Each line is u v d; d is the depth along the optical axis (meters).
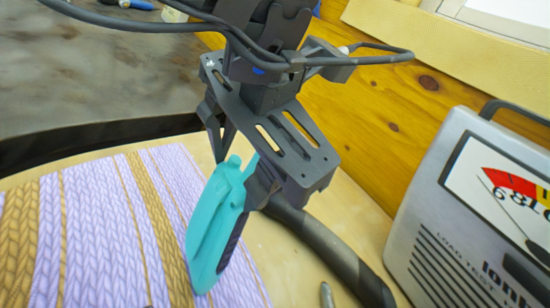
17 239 0.281
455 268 0.401
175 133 0.701
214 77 0.265
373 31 0.619
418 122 0.551
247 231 0.366
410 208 0.424
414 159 0.546
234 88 0.257
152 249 0.301
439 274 0.407
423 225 0.415
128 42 0.708
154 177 0.368
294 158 0.206
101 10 0.825
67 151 0.527
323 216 0.454
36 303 0.261
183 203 0.354
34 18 0.618
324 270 0.381
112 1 0.887
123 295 0.273
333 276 0.383
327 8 0.718
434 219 0.411
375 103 0.603
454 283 0.402
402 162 0.555
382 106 0.594
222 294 0.302
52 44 0.554
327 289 0.352
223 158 0.313
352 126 0.622
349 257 0.379
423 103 0.552
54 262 0.275
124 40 0.708
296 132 0.227
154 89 0.563
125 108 0.472
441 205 0.408
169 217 0.332
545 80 0.469
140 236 0.305
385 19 0.609
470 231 0.395
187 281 0.295
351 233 0.456
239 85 0.262
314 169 0.201
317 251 0.382
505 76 0.486
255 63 0.168
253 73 0.201
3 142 0.353
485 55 0.502
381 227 0.507
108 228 0.301
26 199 0.303
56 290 0.266
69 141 0.403
